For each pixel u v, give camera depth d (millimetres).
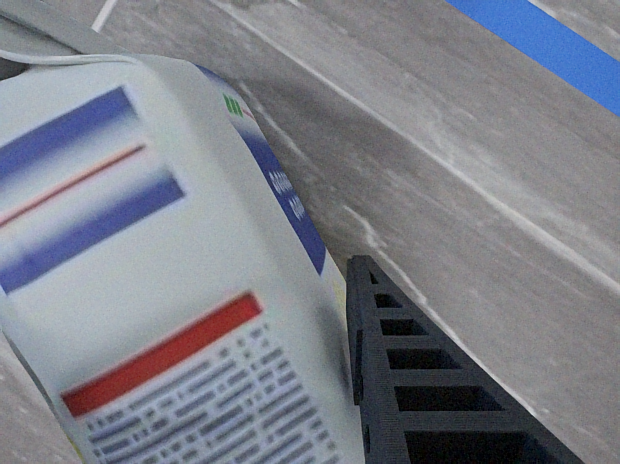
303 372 89
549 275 199
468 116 194
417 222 199
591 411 204
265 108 196
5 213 83
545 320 201
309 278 105
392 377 69
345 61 193
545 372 203
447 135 195
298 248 108
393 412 63
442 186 197
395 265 201
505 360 203
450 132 195
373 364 71
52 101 83
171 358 84
